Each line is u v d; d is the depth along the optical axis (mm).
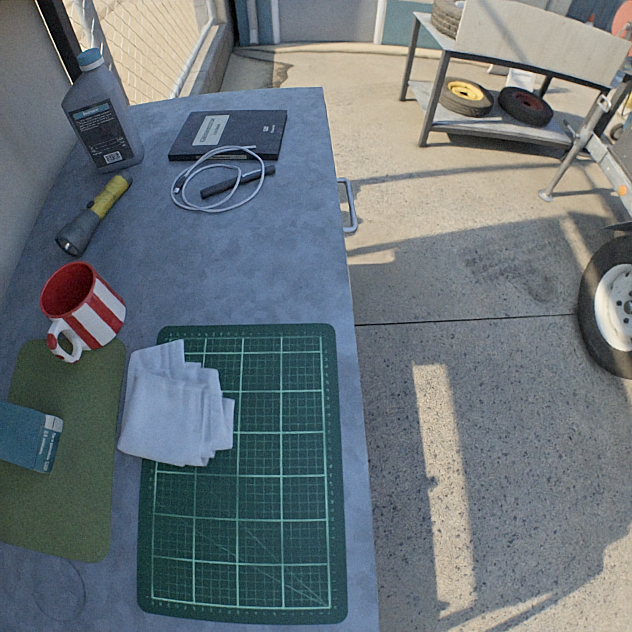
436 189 1779
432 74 2441
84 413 395
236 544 336
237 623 295
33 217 546
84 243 494
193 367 418
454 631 885
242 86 2278
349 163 1857
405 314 1434
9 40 391
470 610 917
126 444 360
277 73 2375
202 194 551
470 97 1880
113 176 601
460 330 1403
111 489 356
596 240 1664
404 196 1745
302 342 446
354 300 1462
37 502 338
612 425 1195
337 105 2145
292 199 562
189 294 480
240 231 531
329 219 542
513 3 1118
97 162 573
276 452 384
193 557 327
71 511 338
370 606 307
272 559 330
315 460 380
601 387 1275
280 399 412
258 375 426
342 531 344
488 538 1032
